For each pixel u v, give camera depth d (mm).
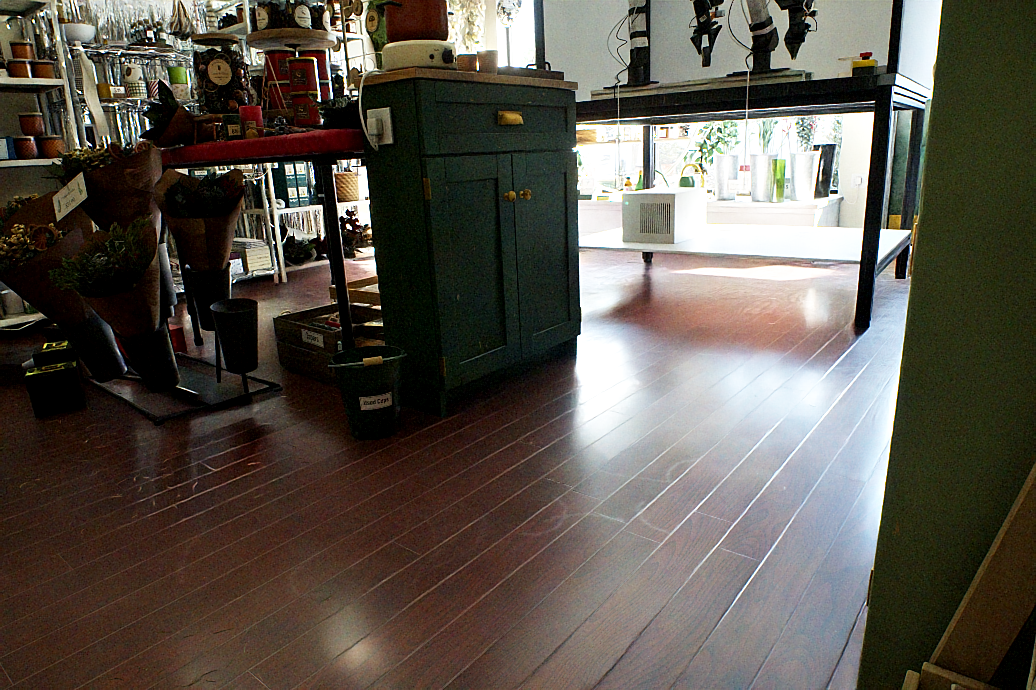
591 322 2608
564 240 2028
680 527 1176
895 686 701
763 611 952
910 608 671
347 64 2585
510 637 927
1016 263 543
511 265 1833
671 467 1399
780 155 8230
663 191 3018
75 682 873
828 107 3120
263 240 3676
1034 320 545
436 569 1091
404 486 1374
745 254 2587
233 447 1604
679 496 1281
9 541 1225
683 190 3026
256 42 2283
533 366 2090
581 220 4547
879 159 2193
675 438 1537
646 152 3741
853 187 3900
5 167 2929
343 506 1305
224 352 1855
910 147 2962
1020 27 502
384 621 972
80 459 1573
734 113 3387
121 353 2134
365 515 1268
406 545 1163
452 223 1640
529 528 1198
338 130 1621
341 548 1162
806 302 2762
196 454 1574
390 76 1518
